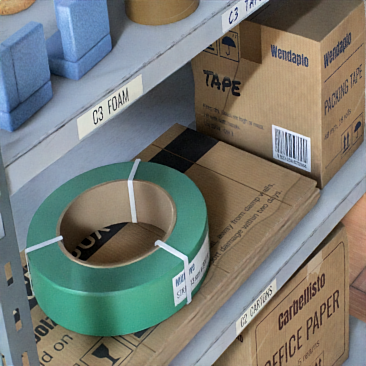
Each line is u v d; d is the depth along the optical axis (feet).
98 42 3.463
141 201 4.796
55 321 4.305
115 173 4.844
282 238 4.797
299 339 5.469
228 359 5.286
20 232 5.027
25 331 3.236
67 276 4.215
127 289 4.094
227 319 4.389
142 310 4.157
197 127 5.641
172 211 4.567
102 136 5.385
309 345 5.580
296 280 5.264
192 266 4.270
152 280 4.121
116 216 4.856
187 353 4.242
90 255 4.691
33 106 3.211
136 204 4.815
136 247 4.697
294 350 5.457
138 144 5.667
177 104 5.890
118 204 4.827
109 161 5.485
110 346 4.149
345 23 4.922
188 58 3.648
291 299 5.279
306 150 5.085
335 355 5.867
